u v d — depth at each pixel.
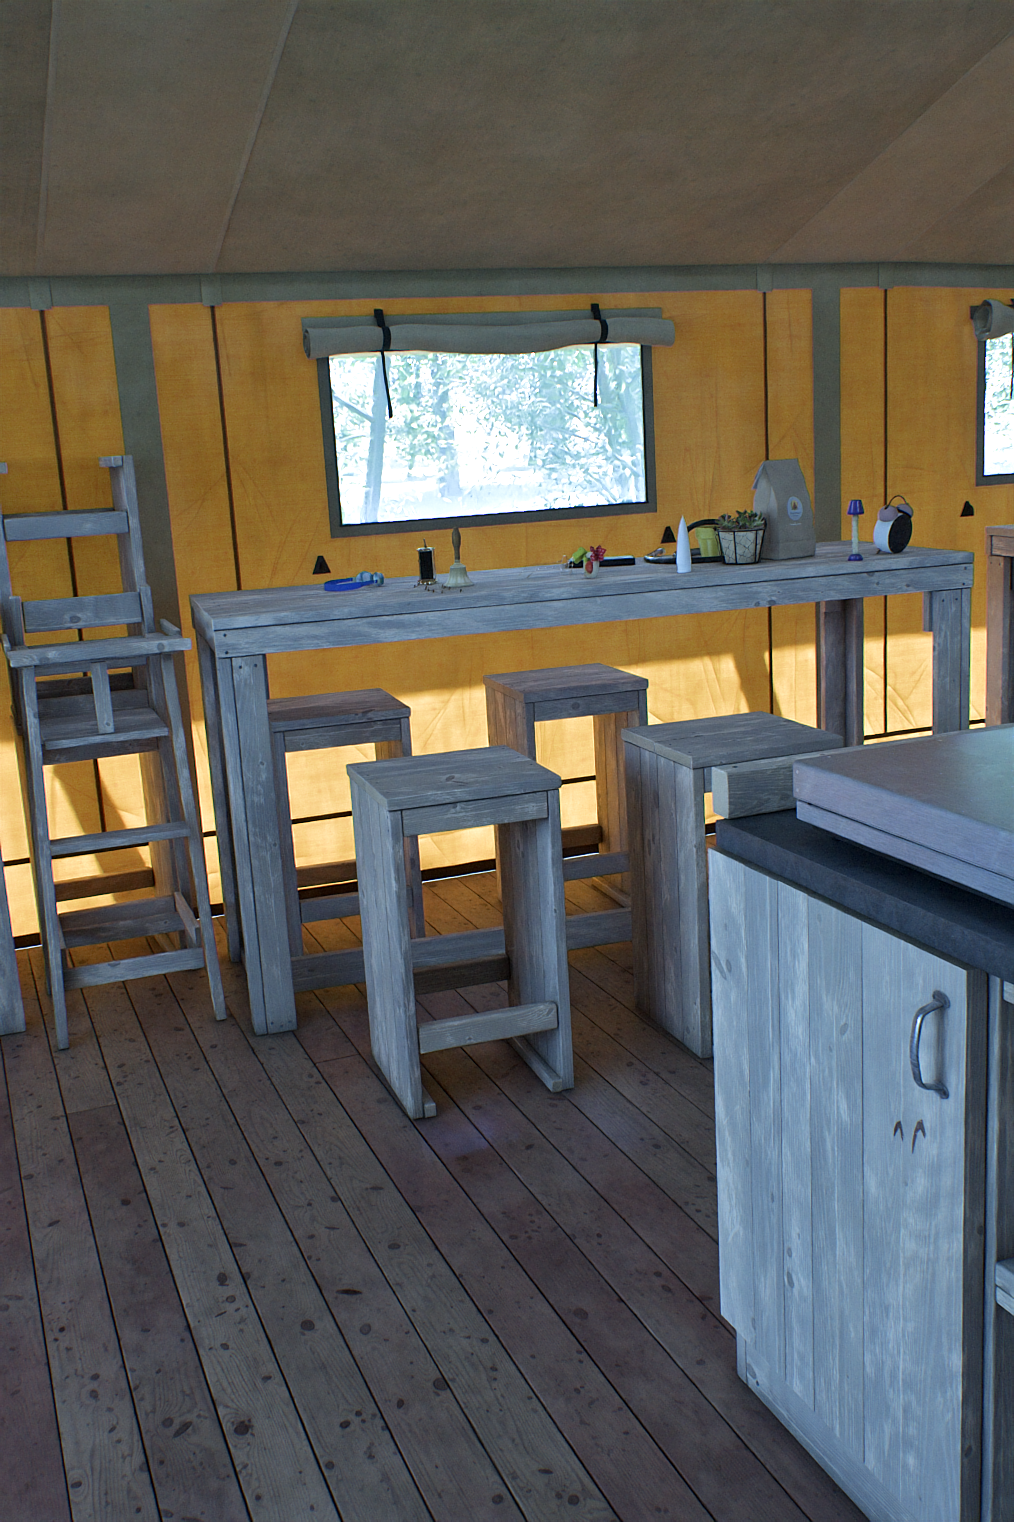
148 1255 2.835
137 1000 4.166
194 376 4.537
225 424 4.595
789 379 5.277
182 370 4.521
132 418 4.491
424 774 3.375
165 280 4.453
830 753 2.197
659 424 5.125
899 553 4.262
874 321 5.357
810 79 3.923
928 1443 1.826
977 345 5.531
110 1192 3.086
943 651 4.210
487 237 4.535
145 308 4.446
